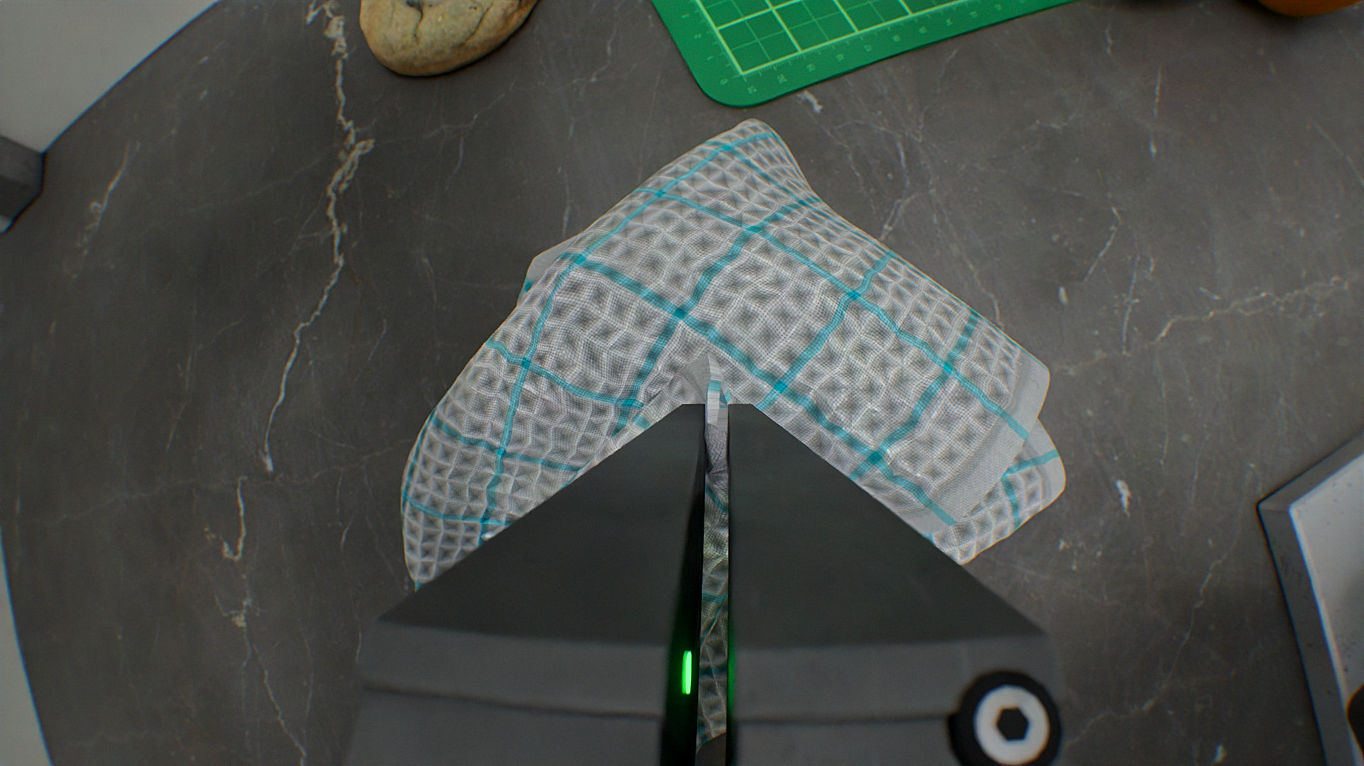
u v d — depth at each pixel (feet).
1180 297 0.570
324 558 0.686
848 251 0.479
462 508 0.565
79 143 0.908
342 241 0.741
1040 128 0.620
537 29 0.740
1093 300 0.587
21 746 0.696
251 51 0.838
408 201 0.732
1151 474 0.553
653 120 0.693
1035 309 0.597
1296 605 0.481
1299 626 0.480
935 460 0.432
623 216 0.495
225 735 0.679
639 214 0.490
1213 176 0.577
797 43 0.672
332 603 0.677
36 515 0.798
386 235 0.730
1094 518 0.558
